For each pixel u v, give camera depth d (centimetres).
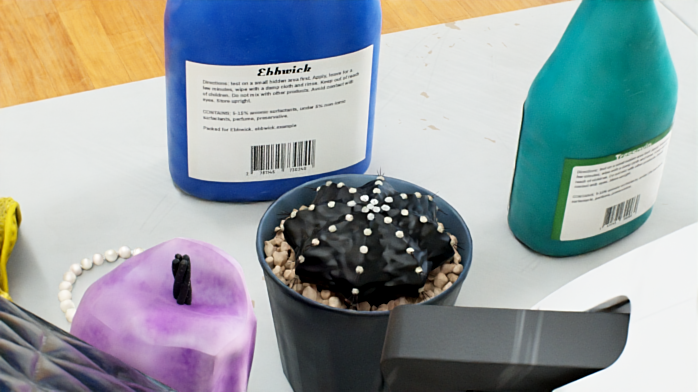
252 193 71.1
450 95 80.4
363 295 55.6
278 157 69.9
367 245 55.6
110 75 235.9
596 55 63.4
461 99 80.2
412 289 56.0
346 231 56.2
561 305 27.2
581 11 64.0
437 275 58.0
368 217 56.4
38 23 247.9
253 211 71.3
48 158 73.9
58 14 250.6
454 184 73.9
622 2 62.5
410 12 256.8
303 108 68.4
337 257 55.9
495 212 72.3
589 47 63.5
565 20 87.7
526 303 67.0
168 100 69.1
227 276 50.8
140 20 250.1
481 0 261.7
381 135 77.0
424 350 26.3
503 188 73.9
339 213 57.0
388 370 26.9
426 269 56.3
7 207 65.7
